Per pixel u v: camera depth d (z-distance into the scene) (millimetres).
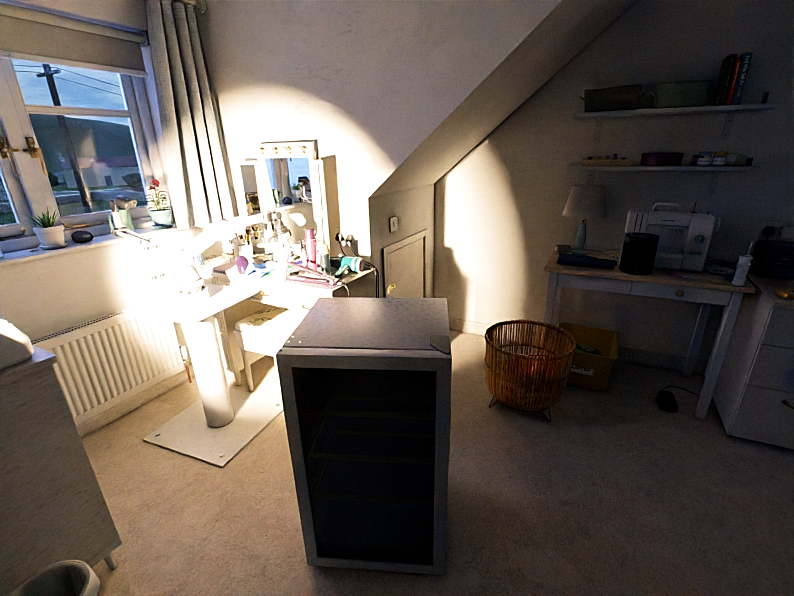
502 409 2218
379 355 1063
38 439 1118
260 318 2318
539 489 1691
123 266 2144
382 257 2347
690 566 1360
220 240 2677
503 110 2313
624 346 2659
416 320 1274
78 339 1911
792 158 1984
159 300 1913
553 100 2379
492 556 1417
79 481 1231
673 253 2046
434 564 1328
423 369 1059
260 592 1317
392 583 1336
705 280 1902
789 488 1654
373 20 1787
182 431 2082
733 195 2140
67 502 1208
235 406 2280
